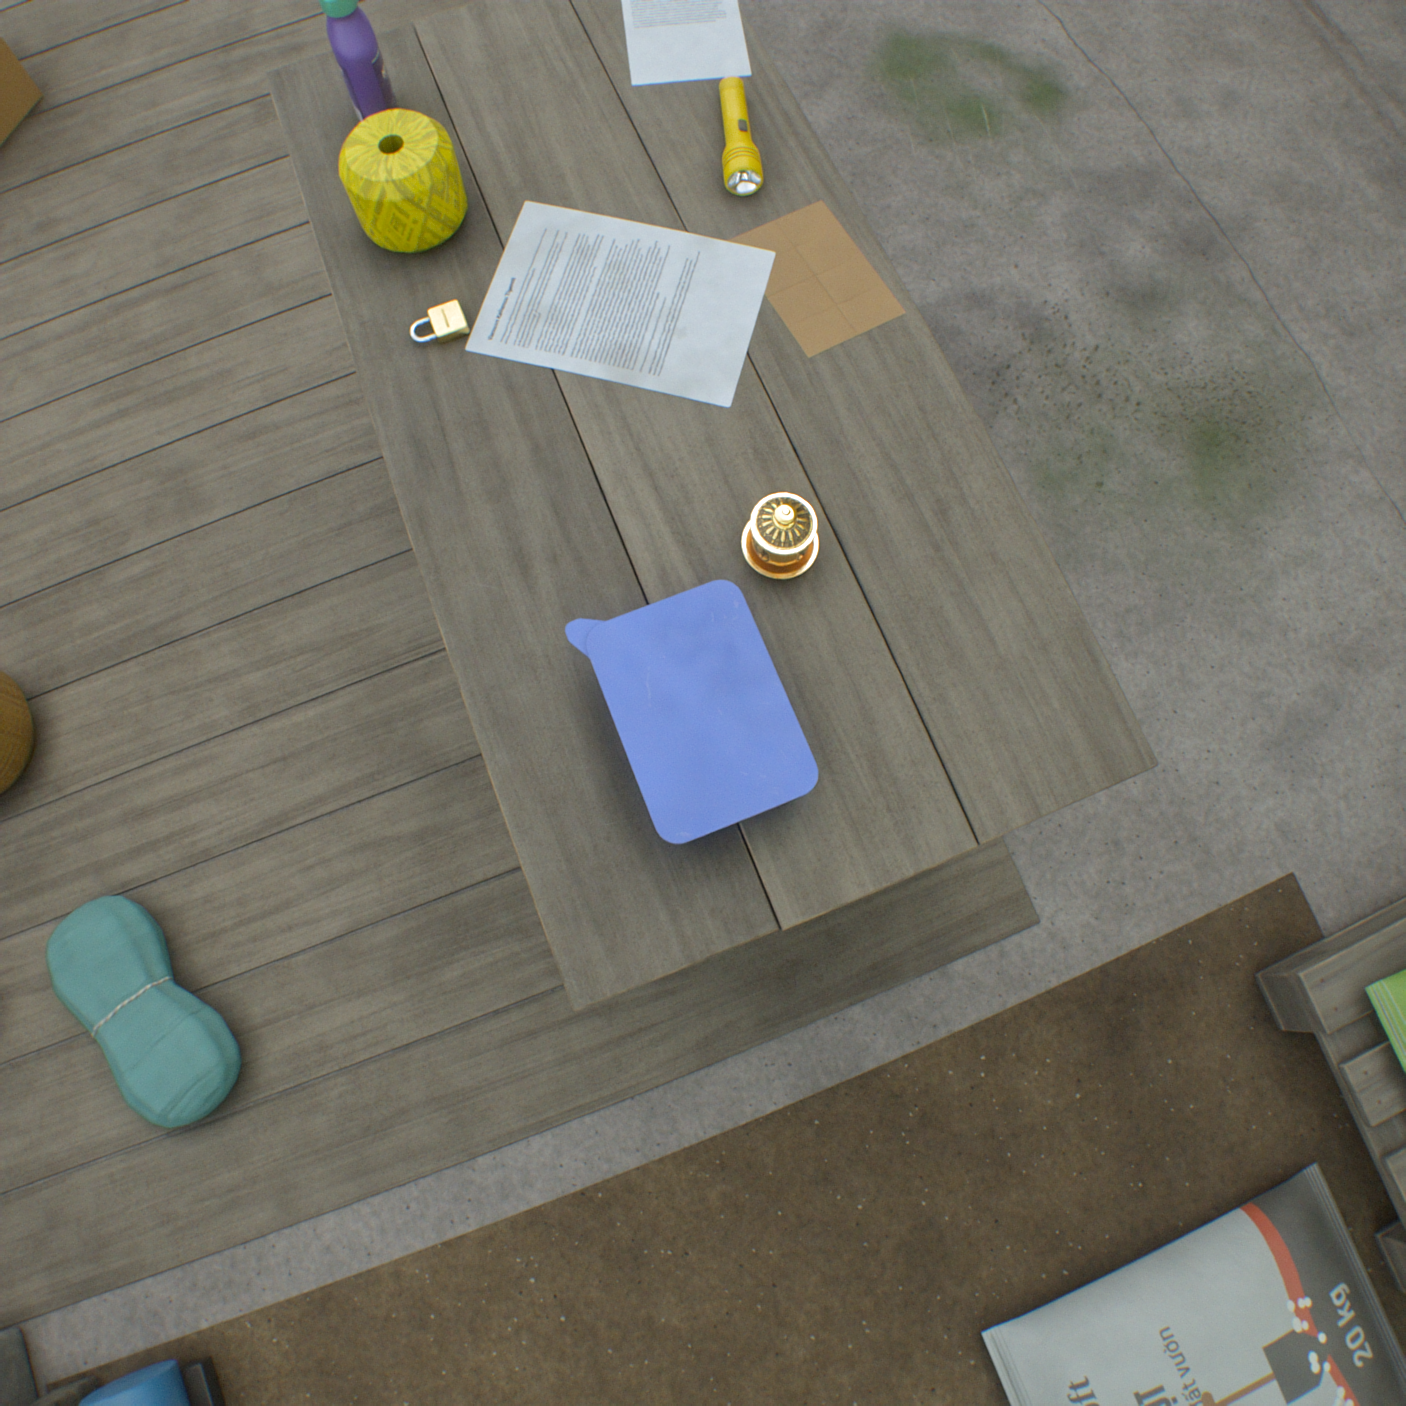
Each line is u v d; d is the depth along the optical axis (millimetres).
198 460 1832
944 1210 1485
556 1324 1442
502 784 942
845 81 2083
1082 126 2053
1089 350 1895
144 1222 1473
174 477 1823
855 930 1600
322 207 1126
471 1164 1506
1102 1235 1471
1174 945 1591
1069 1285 1452
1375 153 2045
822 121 2051
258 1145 1508
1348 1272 1391
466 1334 1437
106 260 1964
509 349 1069
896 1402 1409
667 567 998
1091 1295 1399
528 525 1013
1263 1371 1305
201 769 1672
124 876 1622
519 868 1632
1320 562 1775
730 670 882
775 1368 1424
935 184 2004
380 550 1779
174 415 1859
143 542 1787
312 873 1625
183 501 1809
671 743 865
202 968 1582
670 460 1030
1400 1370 1380
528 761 947
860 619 983
